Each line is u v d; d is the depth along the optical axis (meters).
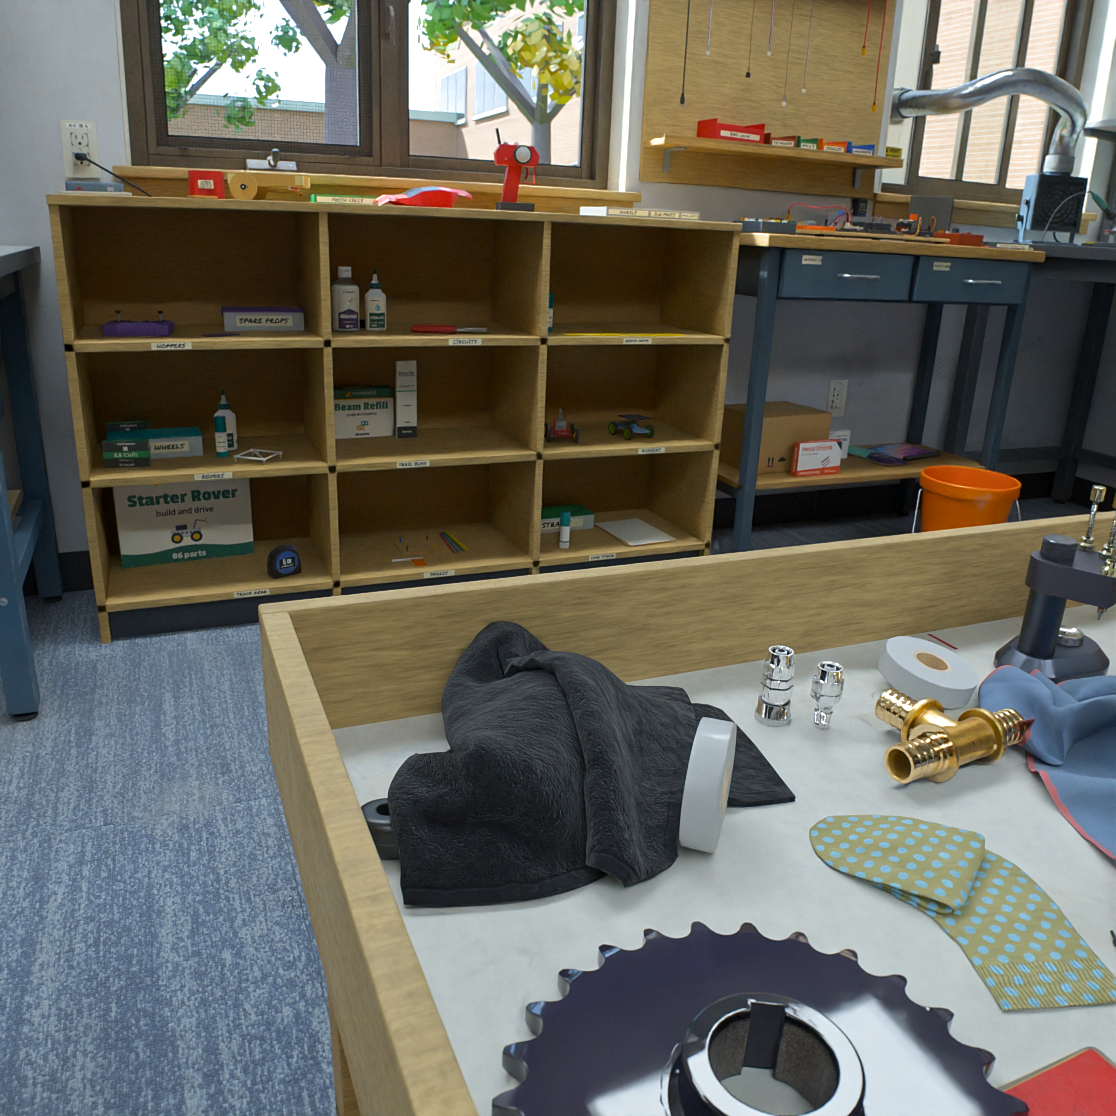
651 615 0.738
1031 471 3.400
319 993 1.089
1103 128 2.929
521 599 0.687
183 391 2.168
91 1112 0.919
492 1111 0.366
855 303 2.849
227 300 2.143
